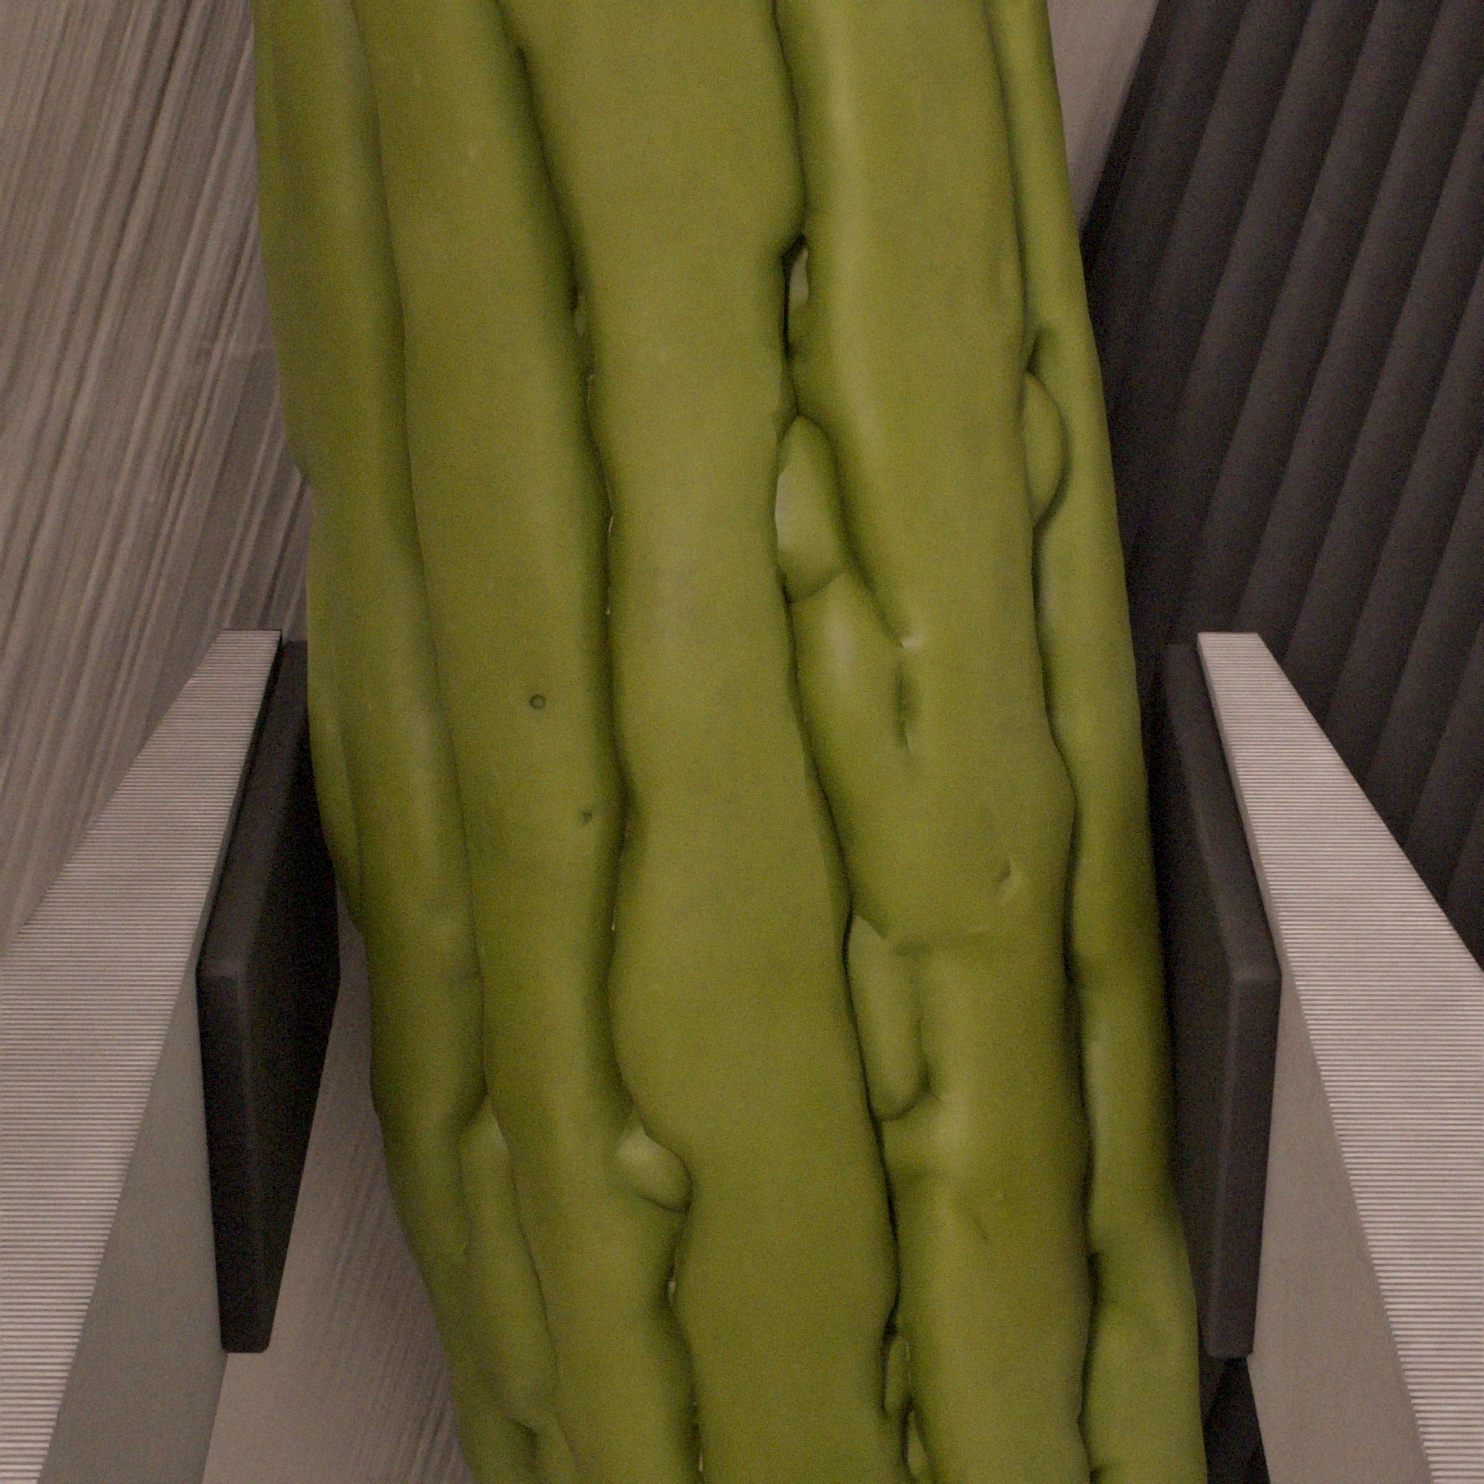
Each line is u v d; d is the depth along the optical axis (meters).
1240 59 0.190
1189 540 0.195
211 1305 0.156
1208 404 0.194
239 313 0.184
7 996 0.146
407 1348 0.198
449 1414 0.199
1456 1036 0.143
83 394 0.183
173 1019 0.145
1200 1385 0.206
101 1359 0.129
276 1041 0.161
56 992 0.146
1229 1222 0.155
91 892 0.154
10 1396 0.121
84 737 0.187
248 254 0.184
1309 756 0.166
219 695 0.172
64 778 0.187
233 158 0.183
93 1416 0.127
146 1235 0.138
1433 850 0.202
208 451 0.185
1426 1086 0.140
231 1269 0.157
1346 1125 0.137
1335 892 0.154
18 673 0.186
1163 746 0.175
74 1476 0.124
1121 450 0.193
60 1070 0.140
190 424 0.185
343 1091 0.194
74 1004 0.145
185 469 0.185
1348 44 0.191
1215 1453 0.207
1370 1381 0.129
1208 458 0.194
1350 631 0.198
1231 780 0.166
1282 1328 0.150
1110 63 0.192
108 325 0.183
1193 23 0.189
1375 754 0.200
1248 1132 0.153
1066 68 0.192
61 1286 0.127
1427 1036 0.143
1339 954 0.149
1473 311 0.196
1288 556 0.196
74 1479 0.124
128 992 0.146
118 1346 0.132
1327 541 0.197
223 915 0.154
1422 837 0.202
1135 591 0.195
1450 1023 0.144
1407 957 0.149
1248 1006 0.151
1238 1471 0.207
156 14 0.180
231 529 0.187
